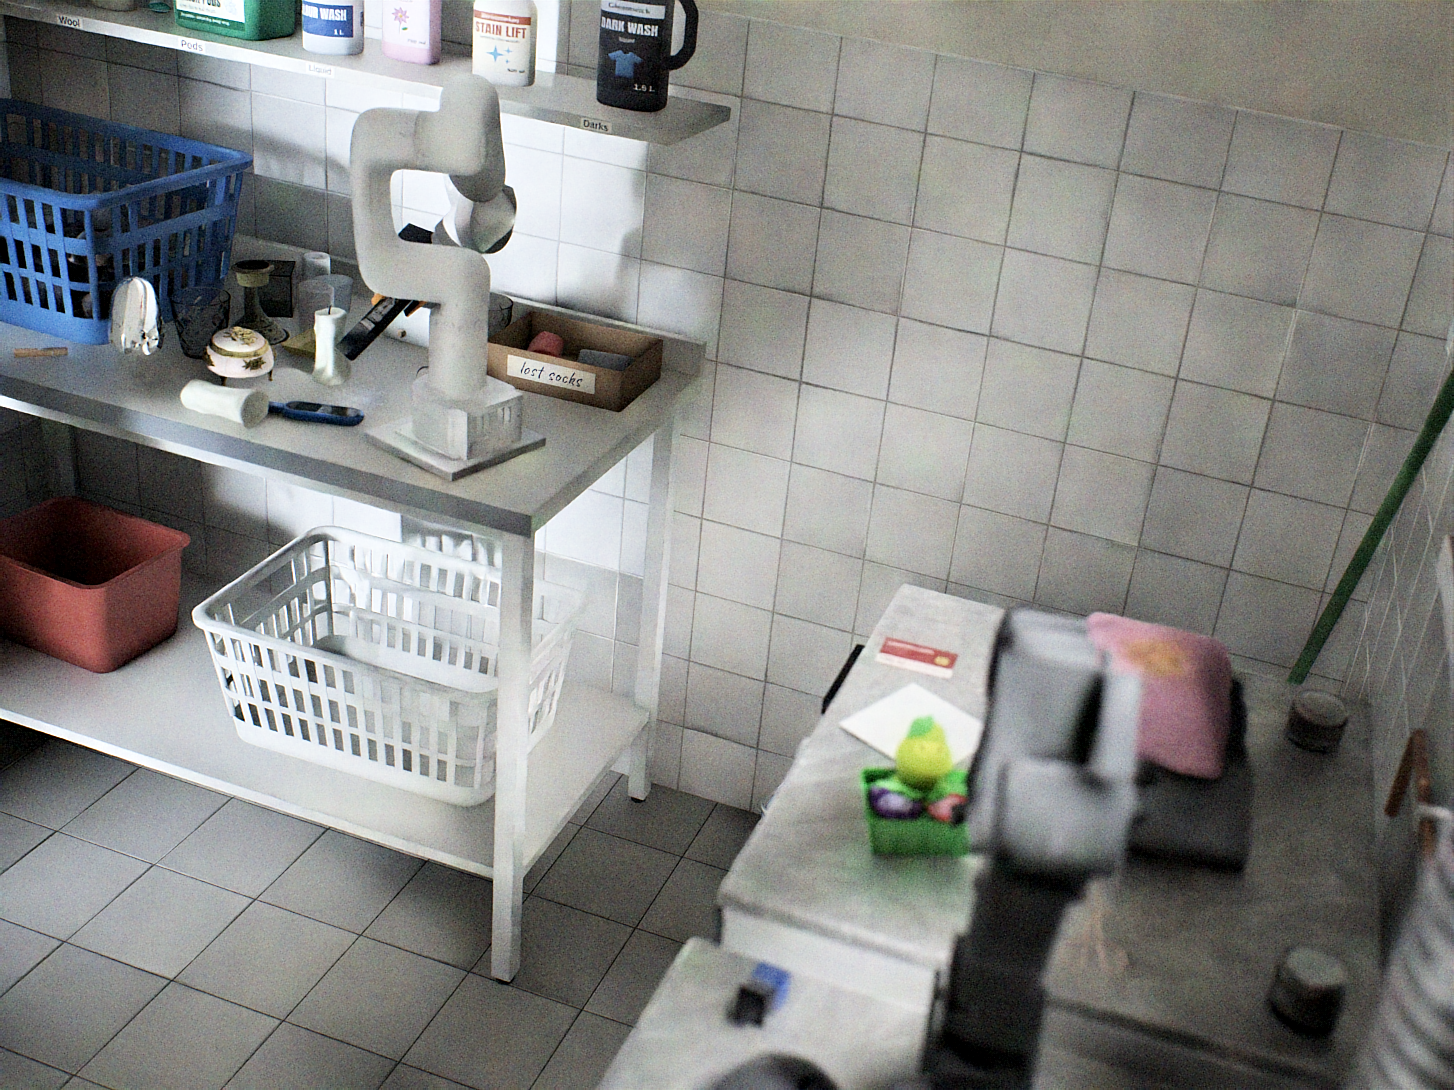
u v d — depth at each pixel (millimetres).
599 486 2672
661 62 2195
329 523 2874
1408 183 2113
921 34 2229
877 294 2394
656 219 2450
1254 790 1413
